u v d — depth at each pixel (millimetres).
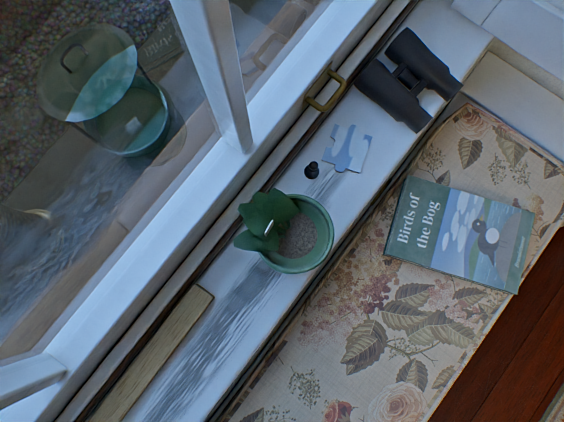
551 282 1217
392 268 717
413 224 705
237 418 687
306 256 551
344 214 638
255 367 735
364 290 712
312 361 696
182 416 597
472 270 694
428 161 751
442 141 757
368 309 707
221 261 628
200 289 601
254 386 696
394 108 628
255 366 741
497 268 695
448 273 695
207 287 622
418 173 748
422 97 666
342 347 698
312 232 556
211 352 609
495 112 809
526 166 751
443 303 709
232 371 605
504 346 1191
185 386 602
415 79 634
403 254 697
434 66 628
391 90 622
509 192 741
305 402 685
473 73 820
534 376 1179
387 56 656
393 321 704
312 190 644
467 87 816
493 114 813
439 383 696
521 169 749
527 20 607
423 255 697
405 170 751
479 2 632
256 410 686
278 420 682
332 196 643
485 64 823
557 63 635
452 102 812
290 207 520
